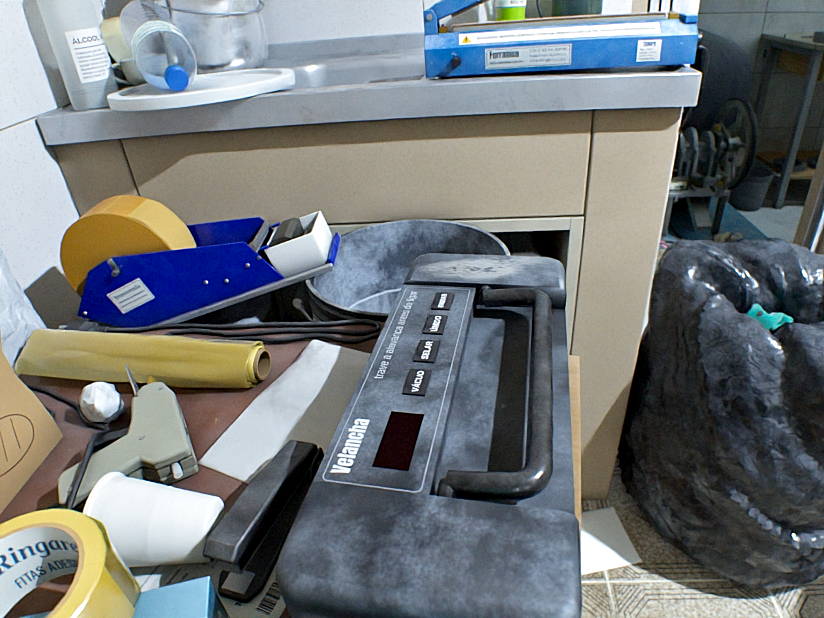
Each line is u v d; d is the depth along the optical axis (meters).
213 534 0.340
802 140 2.885
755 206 2.612
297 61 1.206
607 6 1.129
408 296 0.517
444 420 0.368
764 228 2.461
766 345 0.843
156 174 0.889
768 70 2.650
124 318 0.772
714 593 1.046
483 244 0.836
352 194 0.887
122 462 0.420
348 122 0.823
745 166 1.982
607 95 0.757
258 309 0.812
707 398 0.909
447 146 0.834
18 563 0.300
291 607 0.275
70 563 0.315
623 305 0.967
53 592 0.361
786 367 0.823
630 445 1.119
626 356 1.028
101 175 0.896
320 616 0.270
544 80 0.753
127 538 0.347
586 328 0.999
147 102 0.750
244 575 0.359
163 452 0.428
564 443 0.368
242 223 0.791
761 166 2.747
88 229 0.707
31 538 0.297
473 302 0.508
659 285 1.045
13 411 0.446
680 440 0.985
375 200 0.890
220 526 0.346
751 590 1.043
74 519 0.298
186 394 0.543
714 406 0.895
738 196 2.620
